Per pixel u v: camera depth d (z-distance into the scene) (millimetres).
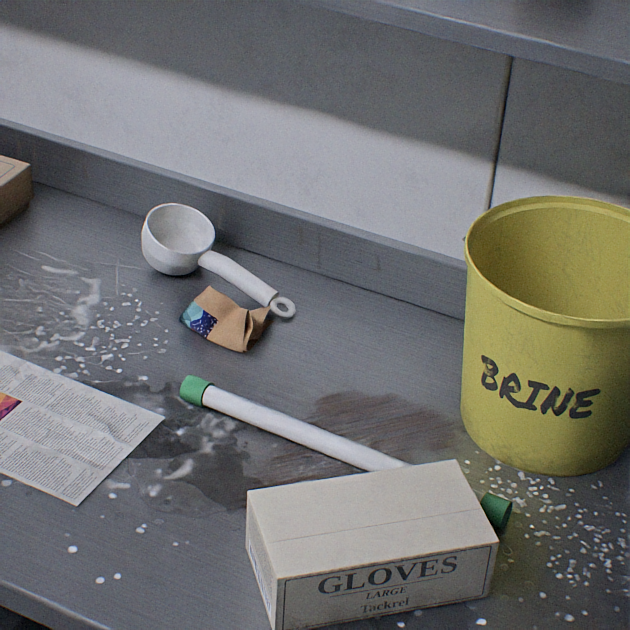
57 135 1898
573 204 1528
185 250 1800
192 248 1798
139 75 1776
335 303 1738
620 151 1512
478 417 1501
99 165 1870
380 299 1750
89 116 1855
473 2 1282
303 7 1604
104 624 1296
